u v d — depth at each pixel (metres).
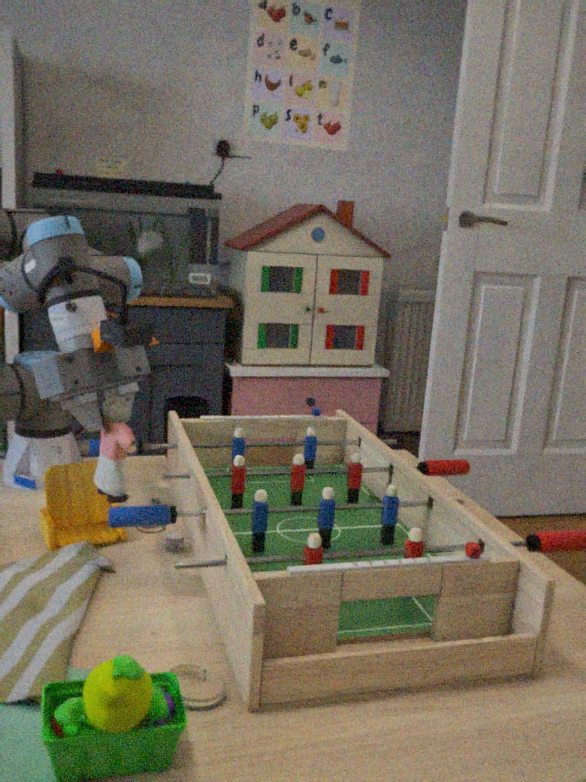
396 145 3.023
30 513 1.116
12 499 1.163
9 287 0.925
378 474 1.185
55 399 0.846
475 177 2.365
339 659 0.718
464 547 0.876
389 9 2.888
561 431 2.669
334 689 0.725
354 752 0.663
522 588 0.804
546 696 0.761
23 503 1.150
